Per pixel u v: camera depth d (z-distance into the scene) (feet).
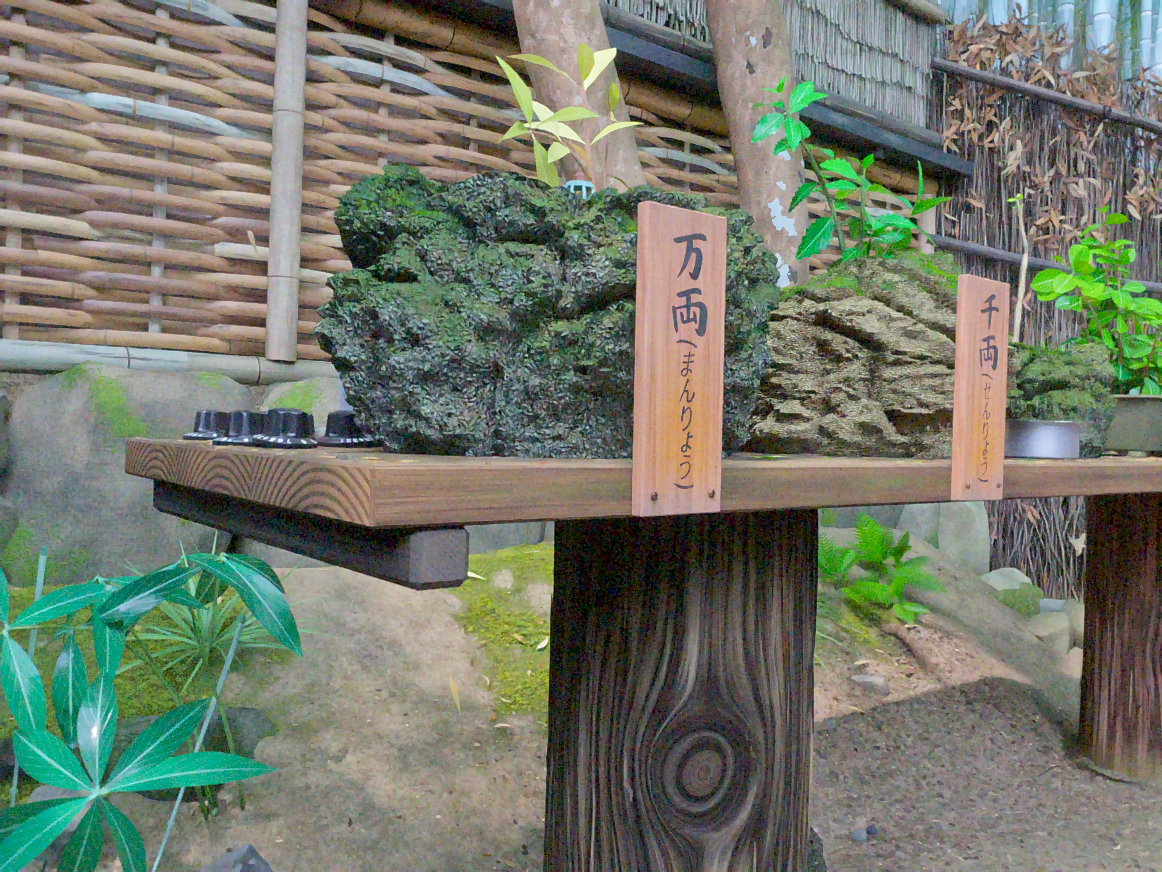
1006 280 12.014
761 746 3.394
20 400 5.747
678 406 2.406
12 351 5.766
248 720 4.998
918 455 4.080
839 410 3.910
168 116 6.365
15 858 3.335
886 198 11.456
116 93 6.271
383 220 2.718
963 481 3.255
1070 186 11.851
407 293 2.505
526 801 5.316
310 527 2.434
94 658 5.083
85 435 5.603
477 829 5.029
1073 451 4.737
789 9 10.512
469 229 2.663
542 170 2.962
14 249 5.838
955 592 9.655
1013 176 12.025
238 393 6.250
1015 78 11.947
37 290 5.916
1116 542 6.771
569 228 2.619
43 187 5.932
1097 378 5.306
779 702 3.462
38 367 5.870
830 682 6.988
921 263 4.027
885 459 3.684
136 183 6.374
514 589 6.826
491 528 7.342
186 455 2.922
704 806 3.345
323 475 2.118
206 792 4.521
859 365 3.937
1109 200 12.145
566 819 3.553
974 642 8.587
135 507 5.752
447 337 2.517
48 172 5.949
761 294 3.210
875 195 11.367
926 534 11.110
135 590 4.135
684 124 9.575
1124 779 6.645
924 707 7.141
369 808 4.897
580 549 3.525
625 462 2.513
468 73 8.001
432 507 2.021
